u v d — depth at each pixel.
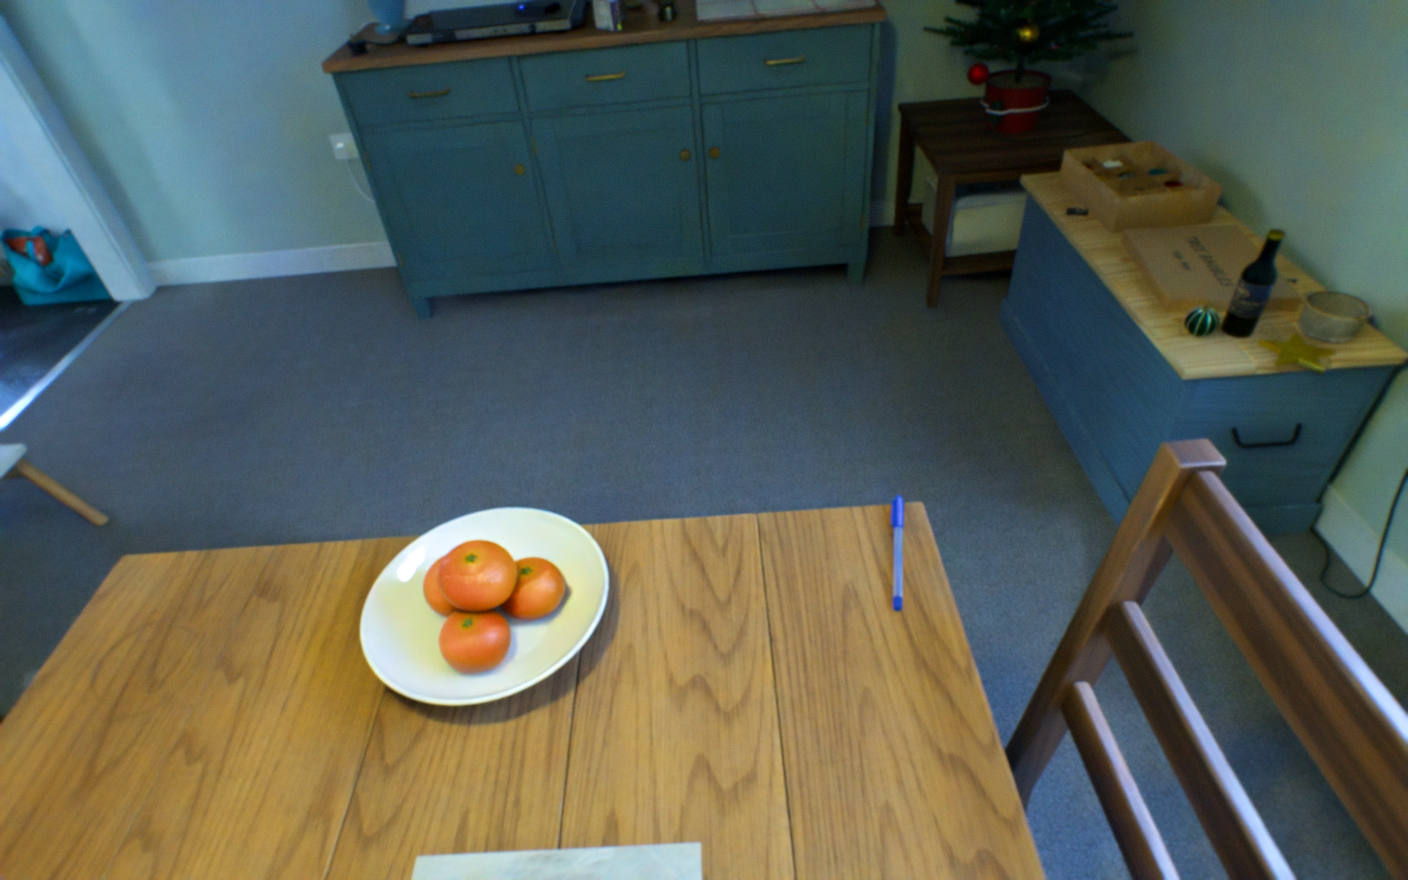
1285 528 1.708
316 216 2.918
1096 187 1.895
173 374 2.575
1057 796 1.336
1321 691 0.489
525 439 2.173
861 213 2.475
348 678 0.723
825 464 2.002
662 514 1.915
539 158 2.353
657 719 0.668
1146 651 0.663
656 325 2.559
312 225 2.939
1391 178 1.495
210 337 2.737
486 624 0.690
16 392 2.567
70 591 1.879
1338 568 1.640
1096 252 1.792
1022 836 0.574
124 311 2.934
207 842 0.619
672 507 1.930
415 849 0.602
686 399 2.251
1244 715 1.418
